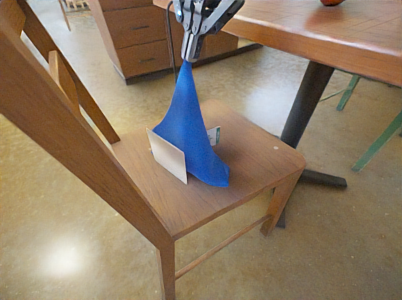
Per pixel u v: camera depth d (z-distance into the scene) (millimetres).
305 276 716
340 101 1354
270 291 689
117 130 1367
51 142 152
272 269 732
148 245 808
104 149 187
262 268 735
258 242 797
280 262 747
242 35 364
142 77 1871
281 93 1610
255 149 539
